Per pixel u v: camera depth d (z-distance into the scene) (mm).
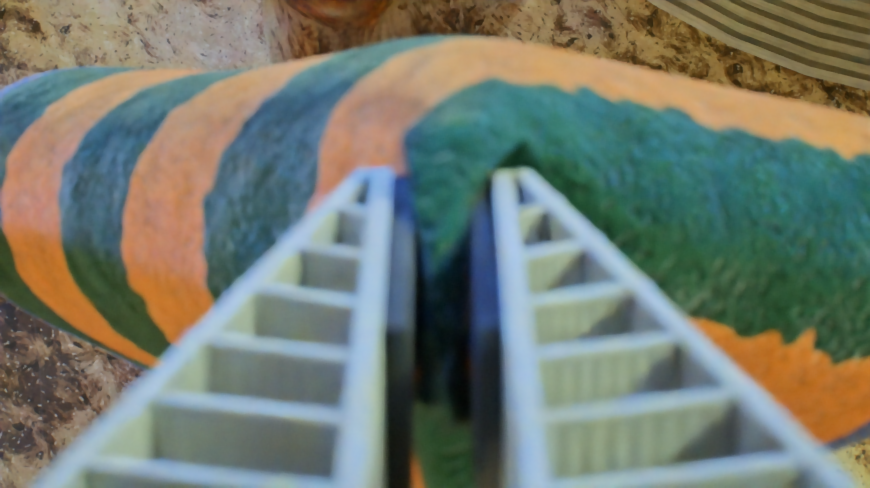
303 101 193
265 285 132
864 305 184
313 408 121
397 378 130
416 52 187
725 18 554
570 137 164
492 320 130
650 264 169
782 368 185
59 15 552
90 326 258
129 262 221
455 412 149
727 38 553
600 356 120
